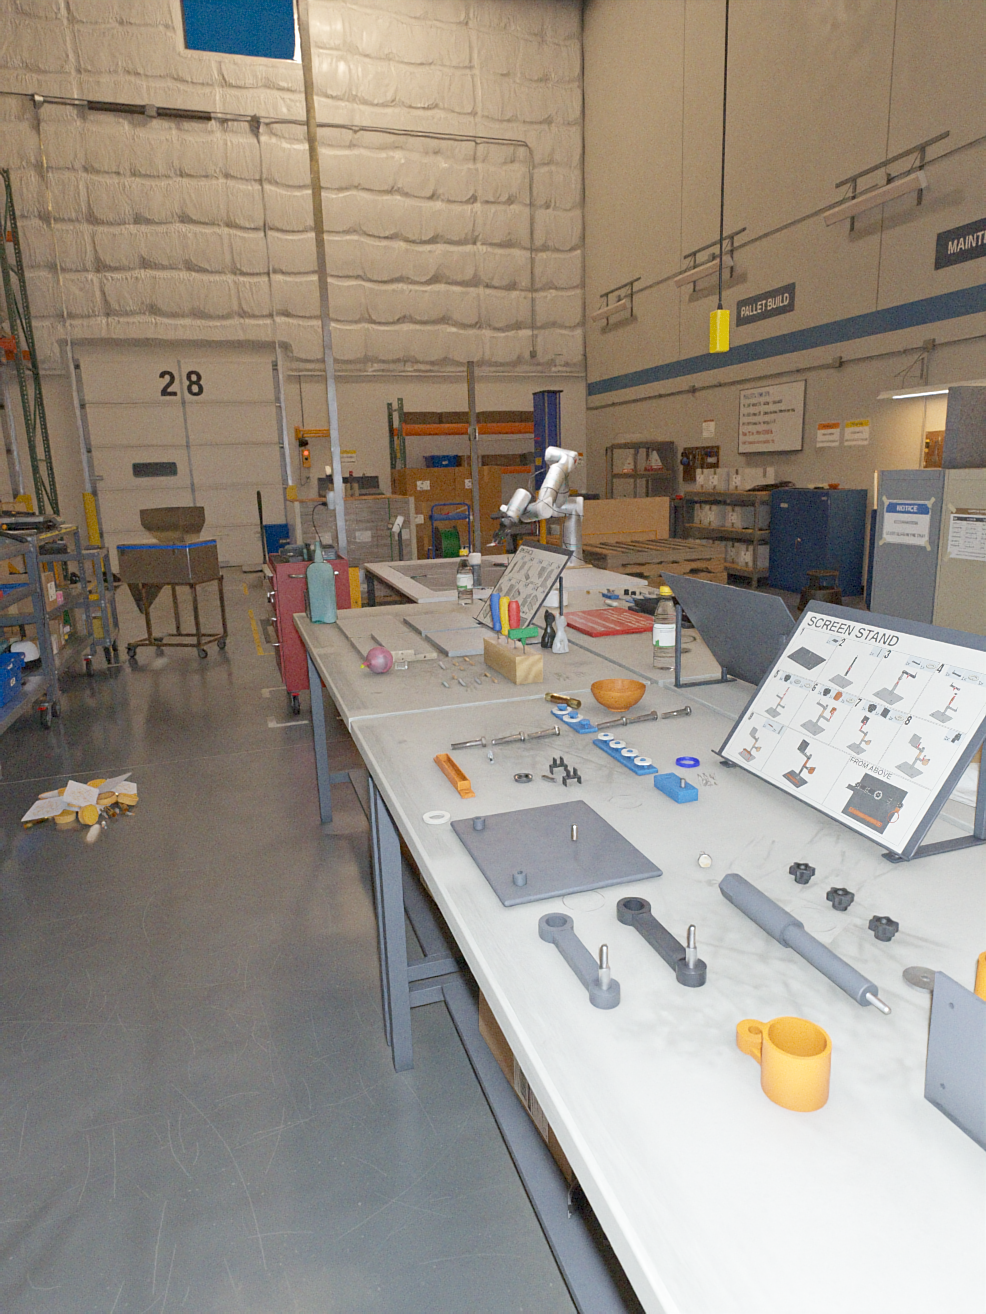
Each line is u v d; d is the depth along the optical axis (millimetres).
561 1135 699
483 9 12439
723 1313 528
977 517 3501
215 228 11936
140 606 6656
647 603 2960
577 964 875
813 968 881
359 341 12817
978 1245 568
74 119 11144
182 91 11455
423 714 1840
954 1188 612
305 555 4938
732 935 947
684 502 10316
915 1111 685
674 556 7658
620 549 7743
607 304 13126
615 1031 793
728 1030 790
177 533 6345
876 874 1075
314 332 12601
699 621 1960
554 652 2399
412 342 13073
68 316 11577
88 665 5931
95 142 11234
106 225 11495
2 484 11734
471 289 13217
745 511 9385
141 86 11295
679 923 975
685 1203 607
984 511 3466
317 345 12642
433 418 12626
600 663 2259
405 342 13032
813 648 1425
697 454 11068
